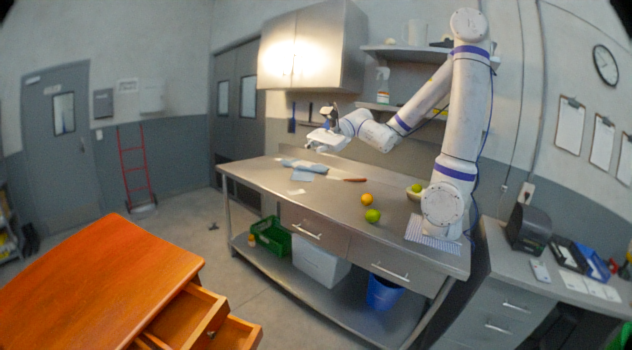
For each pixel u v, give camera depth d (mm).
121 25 1368
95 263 542
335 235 928
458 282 981
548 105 602
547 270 480
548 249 616
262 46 1426
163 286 576
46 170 1109
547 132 651
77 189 1570
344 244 907
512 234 714
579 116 442
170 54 2134
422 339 1091
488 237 779
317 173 1501
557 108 560
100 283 470
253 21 1853
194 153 2997
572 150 532
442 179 594
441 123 1099
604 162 336
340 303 1234
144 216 2206
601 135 326
